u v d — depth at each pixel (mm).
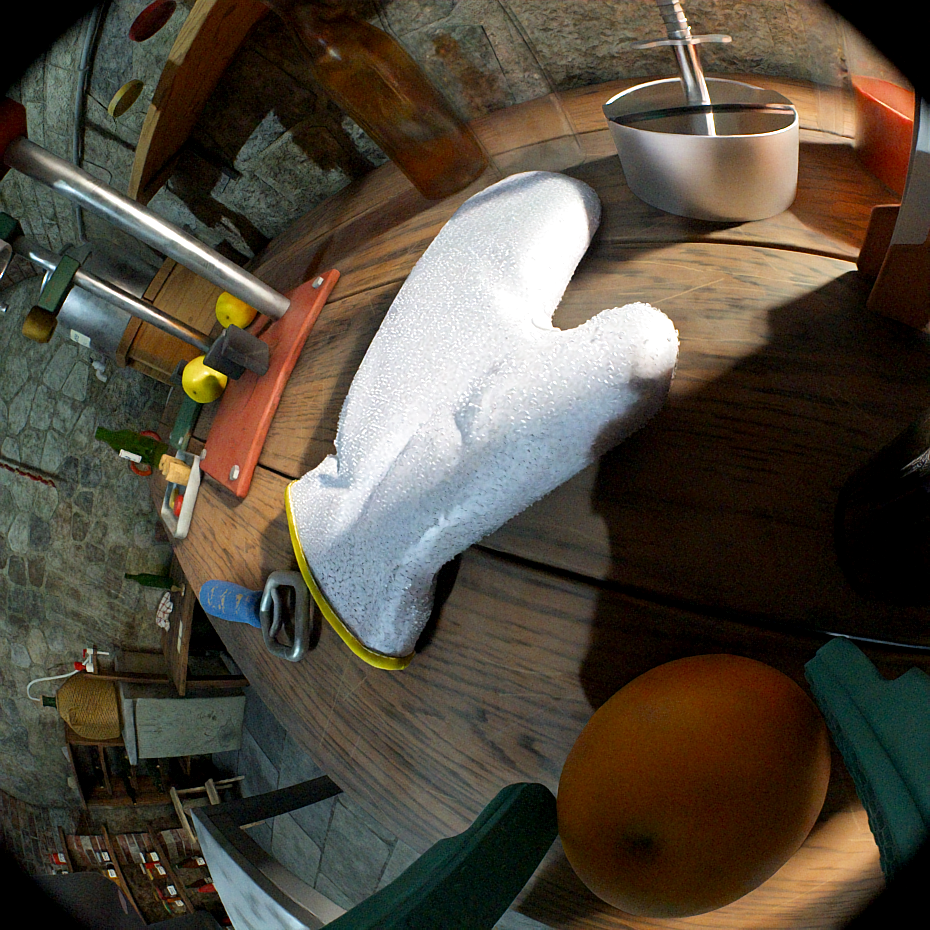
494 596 133
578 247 136
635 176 131
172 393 798
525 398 115
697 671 57
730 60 108
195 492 360
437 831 108
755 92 62
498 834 52
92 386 1102
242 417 301
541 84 239
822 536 74
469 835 52
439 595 146
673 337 101
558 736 102
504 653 123
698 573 96
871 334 69
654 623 99
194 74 145
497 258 138
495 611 131
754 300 103
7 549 723
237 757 1540
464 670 129
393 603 125
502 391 120
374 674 152
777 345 95
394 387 149
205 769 1665
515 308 131
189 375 360
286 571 190
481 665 127
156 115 163
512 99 272
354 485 151
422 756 125
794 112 52
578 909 63
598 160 172
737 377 103
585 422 105
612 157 166
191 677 1329
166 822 1125
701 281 118
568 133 199
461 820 105
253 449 268
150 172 283
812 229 87
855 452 71
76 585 1088
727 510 96
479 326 133
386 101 298
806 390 86
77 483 1099
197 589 302
